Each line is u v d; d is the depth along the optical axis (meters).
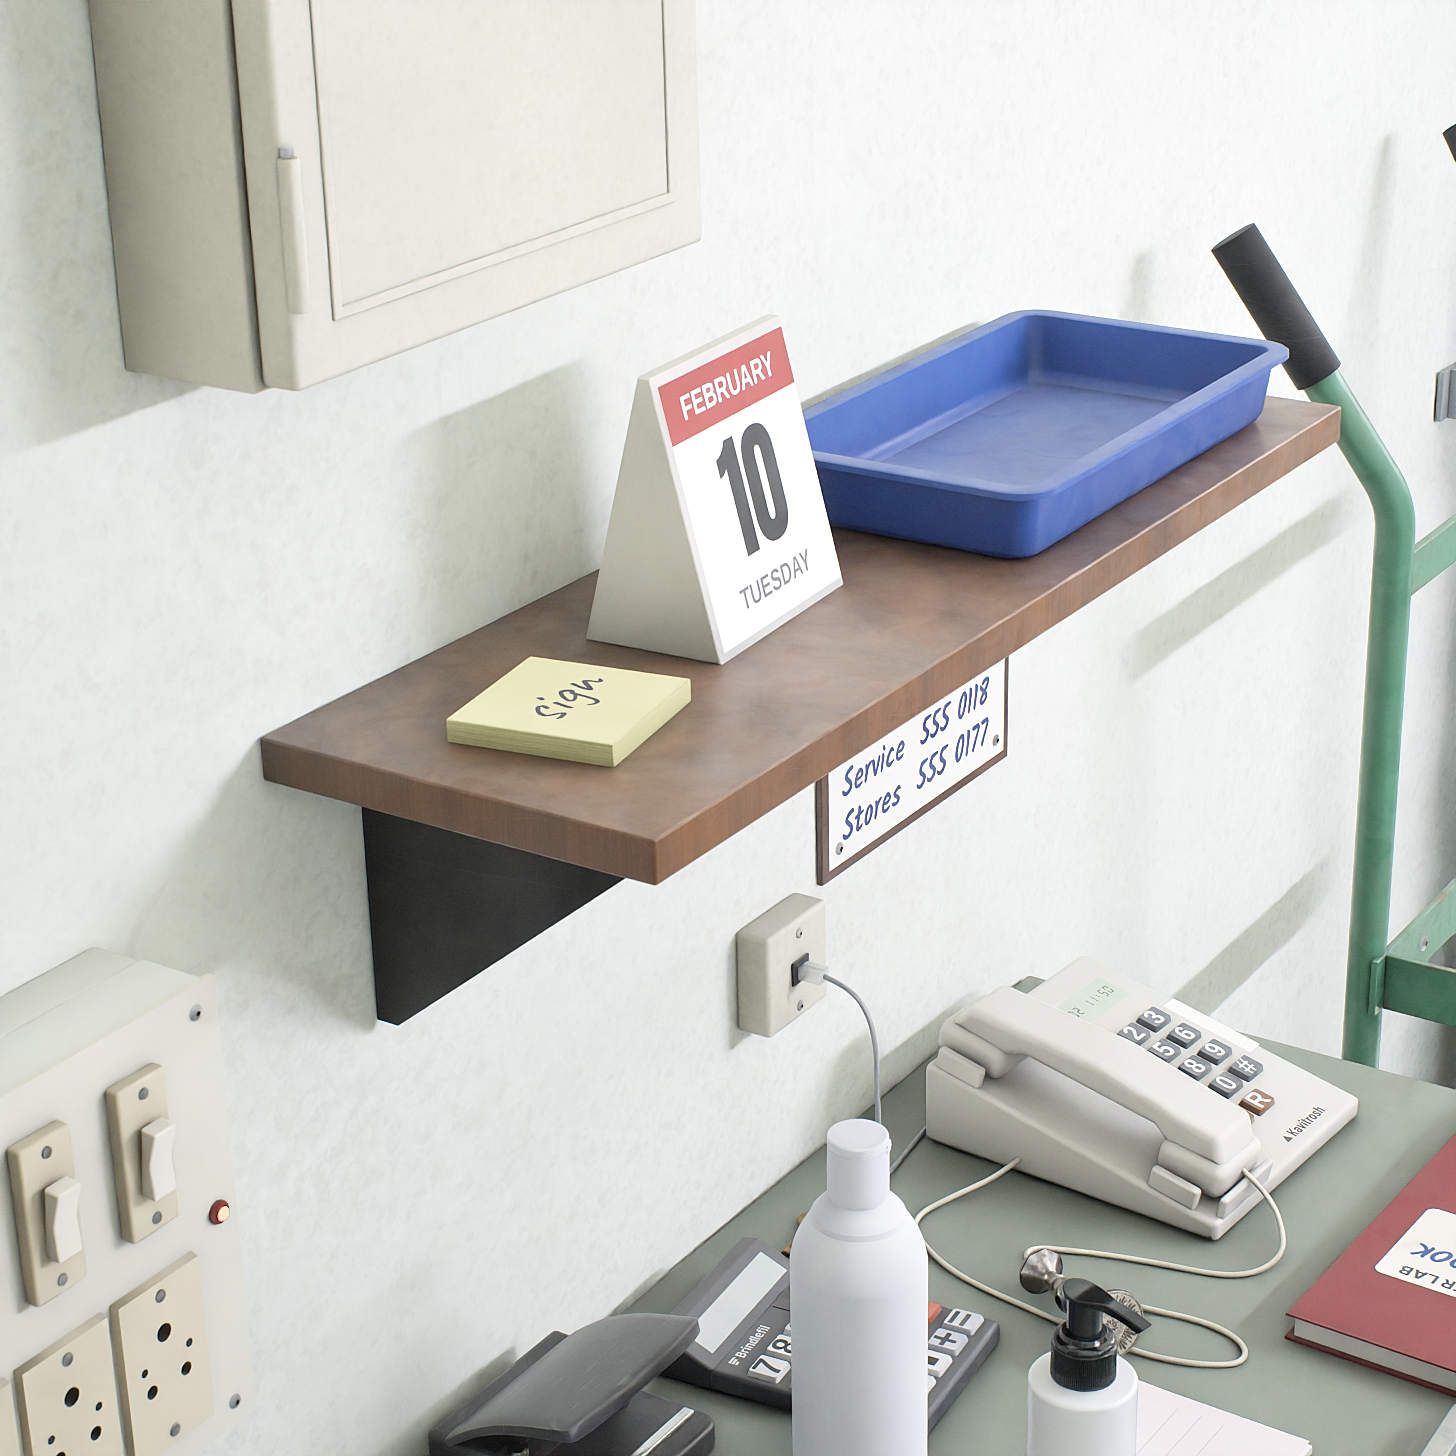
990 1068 1.703
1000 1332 1.561
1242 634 2.128
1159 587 1.993
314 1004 1.323
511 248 1.192
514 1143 1.477
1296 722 2.250
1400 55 2.164
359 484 1.279
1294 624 2.208
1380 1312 1.542
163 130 1.094
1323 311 2.137
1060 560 1.434
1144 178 1.854
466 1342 1.476
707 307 1.476
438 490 1.325
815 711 1.267
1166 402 1.656
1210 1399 1.504
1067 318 1.687
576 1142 1.525
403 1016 1.351
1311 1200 1.673
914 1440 1.398
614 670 1.288
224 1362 1.218
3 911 1.151
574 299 1.382
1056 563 1.430
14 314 1.096
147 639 1.188
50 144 1.094
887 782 1.718
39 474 1.122
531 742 1.228
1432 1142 1.727
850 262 1.581
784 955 1.621
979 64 1.654
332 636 1.284
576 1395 1.399
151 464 1.171
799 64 1.502
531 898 1.282
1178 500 1.512
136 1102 1.132
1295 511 2.166
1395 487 1.864
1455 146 2.135
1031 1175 1.697
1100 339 1.678
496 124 1.170
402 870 1.320
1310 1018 2.403
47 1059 1.110
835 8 1.520
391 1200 1.400
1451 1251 1.593
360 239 1.116
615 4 1.219
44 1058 1.111
